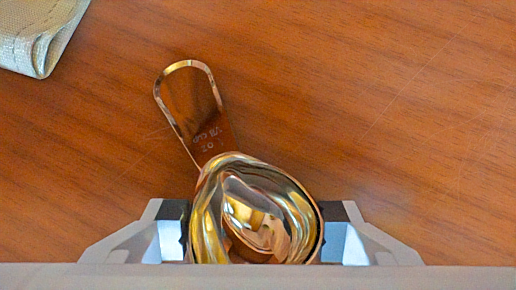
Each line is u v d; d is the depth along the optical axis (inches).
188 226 5.24
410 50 6.66
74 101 6.72
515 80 6.42
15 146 6.54
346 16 6.90
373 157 6.18
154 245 4.86
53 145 6.51
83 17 7.18
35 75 6.55
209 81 6.48
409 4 6.91
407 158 6.15
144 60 6.87
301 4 7.02
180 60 6.83
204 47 6.88
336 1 7.00
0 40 6.44
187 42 6.92
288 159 6.24
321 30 6.85
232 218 5.96
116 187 6.26
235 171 5.90
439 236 5.80
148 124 6.53
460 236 5.79
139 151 6.41
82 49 6.99
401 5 6.91
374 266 3.59
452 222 5.85
